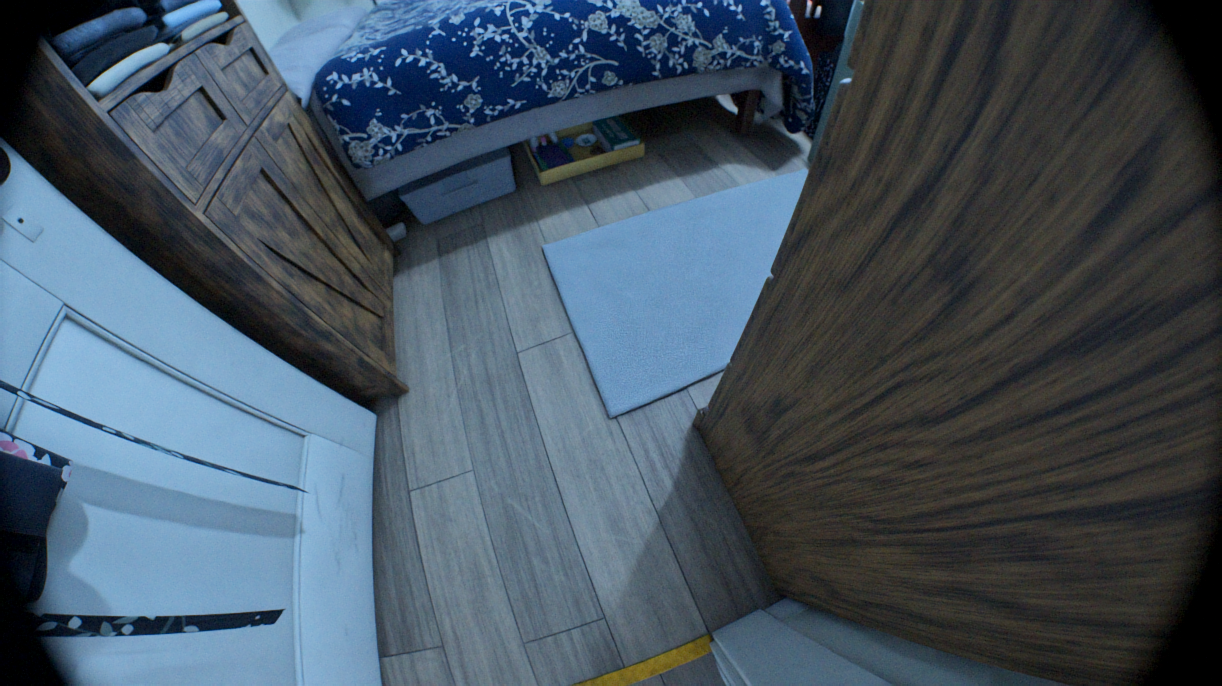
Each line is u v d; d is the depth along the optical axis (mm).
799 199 268
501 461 802
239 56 455
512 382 901
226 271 428
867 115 167
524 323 987
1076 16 52
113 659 149
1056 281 100
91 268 231
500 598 652
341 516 637
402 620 626
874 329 227
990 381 146
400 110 795
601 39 837
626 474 768
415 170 993
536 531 720
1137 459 71
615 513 729
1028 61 77
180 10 294
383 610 636
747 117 1299
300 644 416
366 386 825
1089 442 94
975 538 168
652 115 1502
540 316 994
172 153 308
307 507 553
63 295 194
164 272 369
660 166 1293
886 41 132
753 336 412
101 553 188
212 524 356
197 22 345
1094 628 81
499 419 854
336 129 763
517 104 897
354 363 734
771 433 448
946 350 172
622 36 846
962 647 179
